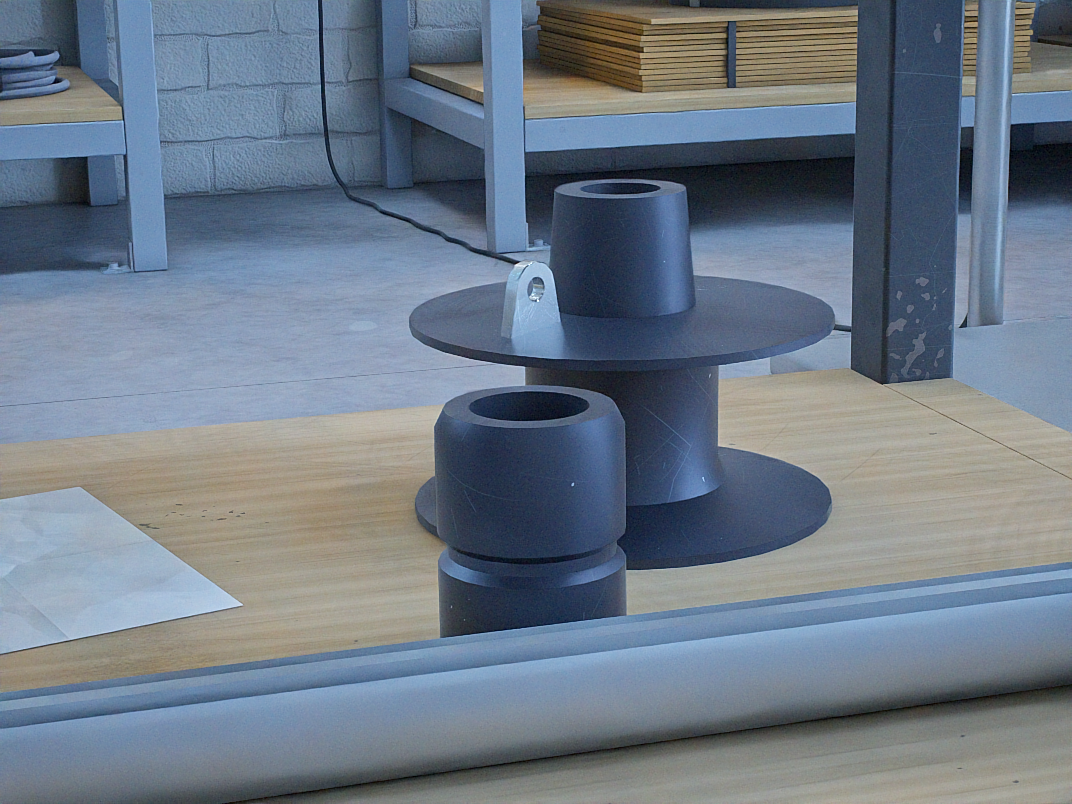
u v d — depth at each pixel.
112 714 0.572
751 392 1.046
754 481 0.860
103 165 3.367
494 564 0.647
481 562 0.650
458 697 0.595
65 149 2.747
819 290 2.619
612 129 2.910
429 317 0.841
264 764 0.583
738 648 0.617
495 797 0.595
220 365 2.274
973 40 3.149
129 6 2.729
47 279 2.775
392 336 2.402
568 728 0.608
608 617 0.658
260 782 0.585
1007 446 0.942
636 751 0.624
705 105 2.945
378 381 2.191
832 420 0.991
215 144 3.466
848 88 3.020
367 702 0.587
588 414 0.648
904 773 0.606
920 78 1.027
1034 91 3.090
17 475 0.923
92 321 2.509
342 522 0.848
